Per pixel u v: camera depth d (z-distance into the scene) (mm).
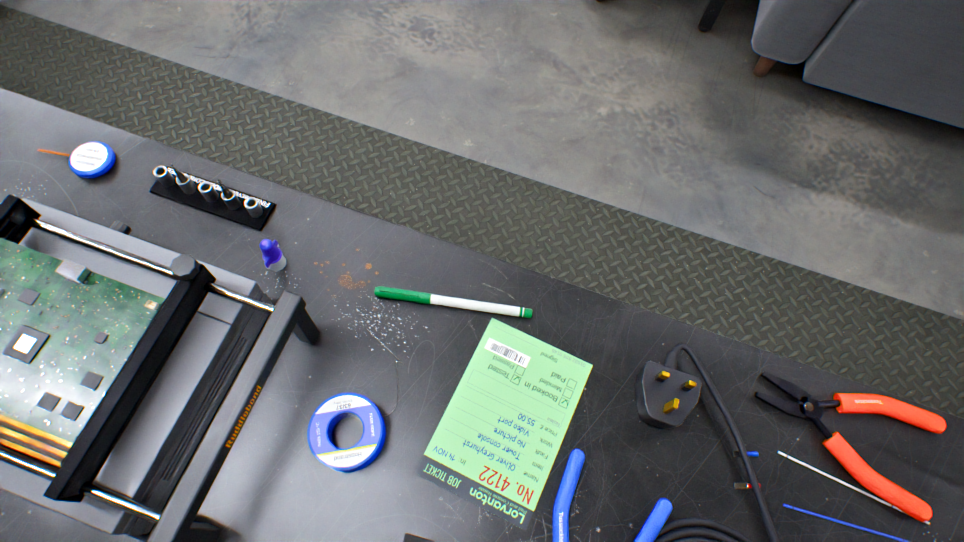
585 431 498
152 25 1638
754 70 1668
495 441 490
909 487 492
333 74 1597
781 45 1504
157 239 552
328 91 1572
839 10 1383
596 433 497
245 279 476
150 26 1636
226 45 1621
